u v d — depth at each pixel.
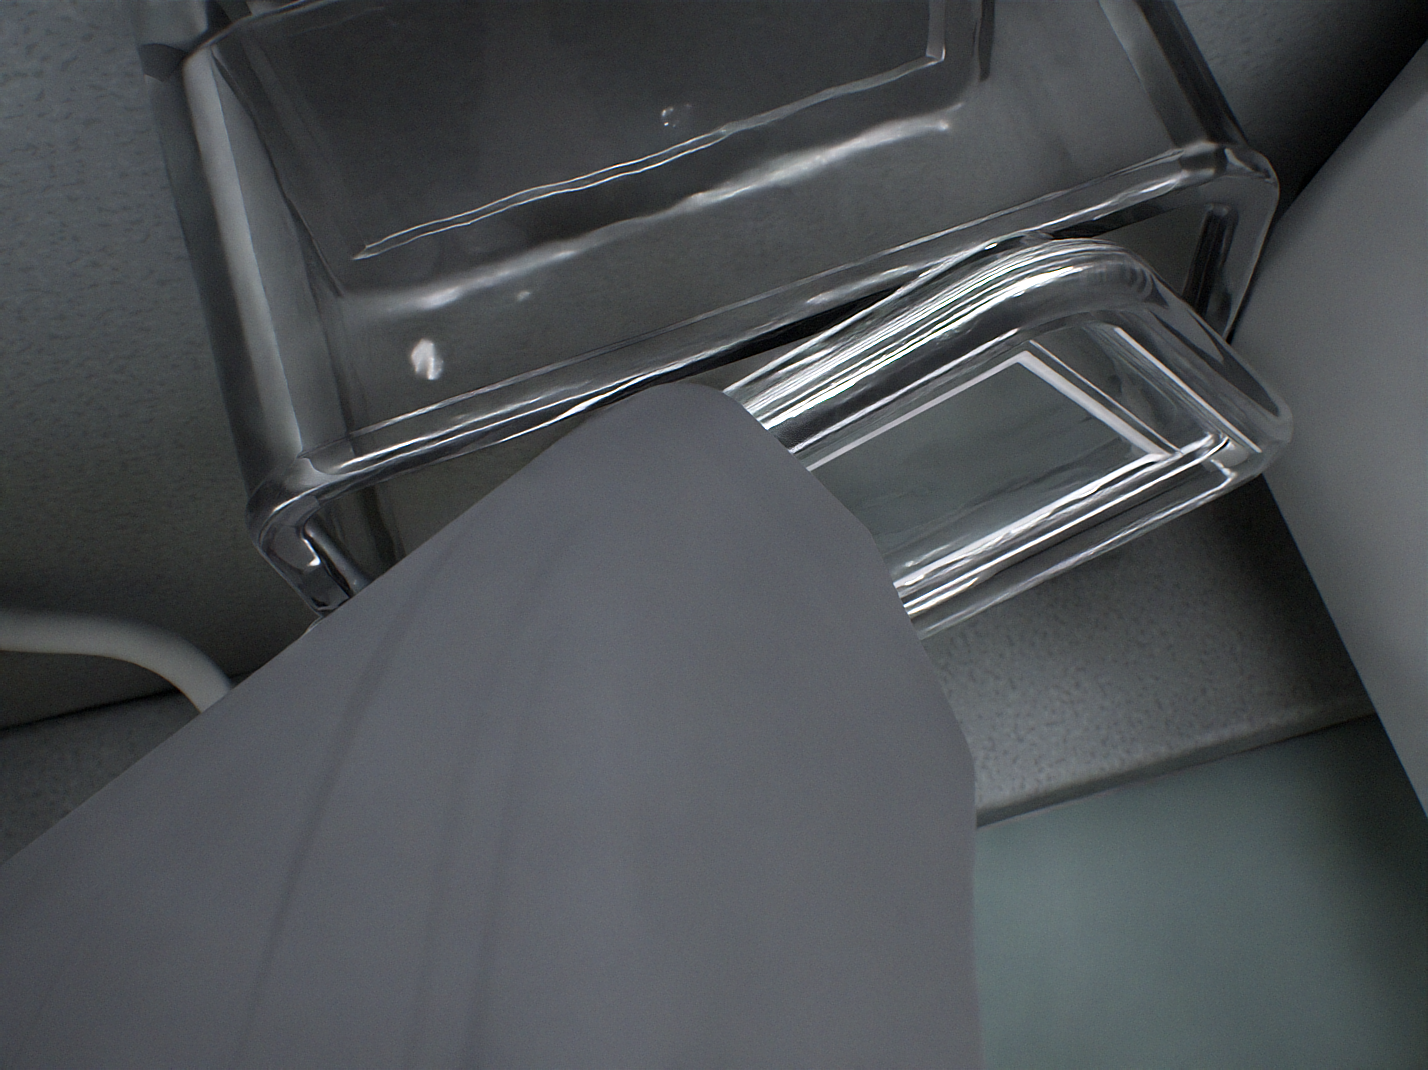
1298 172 0.301
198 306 0.234
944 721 0.088
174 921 0.066
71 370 0.237
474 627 0.066
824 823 0.063
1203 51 0.257
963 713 0.368
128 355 0.239
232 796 0.072
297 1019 0.055
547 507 0.074
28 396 0.240
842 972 0.057
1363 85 0.282
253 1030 0.056
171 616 0.313
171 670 0.298
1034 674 0.375
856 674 0.080
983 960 0.368
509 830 0.053
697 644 0.065
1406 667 0.270
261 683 0.087
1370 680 0.286
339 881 0.059
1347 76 0.277
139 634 0.293
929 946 0.064
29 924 0.079
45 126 0.195
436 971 0.051
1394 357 0.254
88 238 0.214
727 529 0.080
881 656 0.087
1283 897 0.387
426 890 0.054
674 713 0.059
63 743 0.331
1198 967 0.377
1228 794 0.394
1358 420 0.263
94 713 0.335
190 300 0.232
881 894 0.063
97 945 0.070
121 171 0.206
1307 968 0.382
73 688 0.327
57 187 0.205
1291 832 0.393
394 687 0.068
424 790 0.059
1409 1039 0.380
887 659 0.087
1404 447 0.255
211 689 0.302
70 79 0.190
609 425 0.086
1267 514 0.402
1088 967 0.372
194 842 0.071
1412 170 0.243
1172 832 0.388
